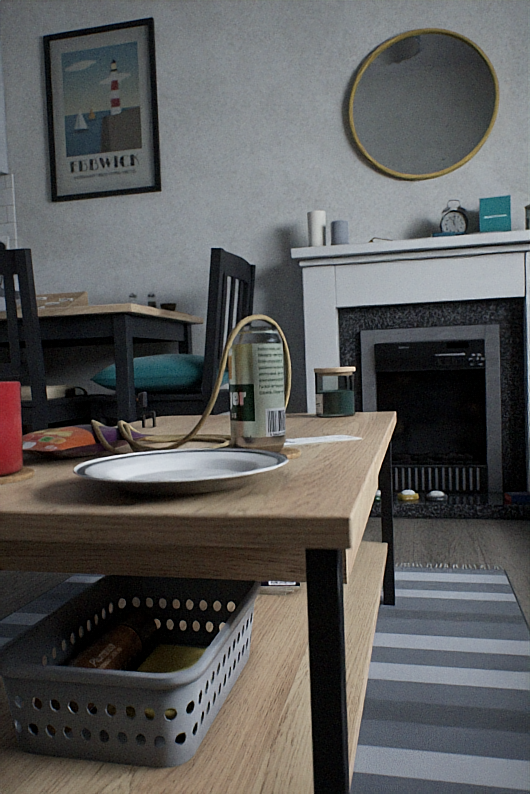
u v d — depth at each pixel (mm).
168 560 740
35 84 2843
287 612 1041
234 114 2650
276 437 764
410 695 1040
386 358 2412
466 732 931
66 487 627
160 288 2763
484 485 2364
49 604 1514
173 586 939
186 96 2692
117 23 2722
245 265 2345
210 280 2100
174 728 639
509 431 2370
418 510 2233
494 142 2433
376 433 1004
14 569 786
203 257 2713
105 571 759
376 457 757
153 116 2709
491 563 1714
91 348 2851
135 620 878
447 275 2337
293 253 2388
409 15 2477
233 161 2662
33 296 2010
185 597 933
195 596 930
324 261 2409
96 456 852
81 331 2116
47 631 778
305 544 475
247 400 755
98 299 2831
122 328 2070
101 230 2810
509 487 2381
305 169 2597
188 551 734
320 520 471
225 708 755
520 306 2339
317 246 2458
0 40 2858
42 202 2866
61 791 615
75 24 2785
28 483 659
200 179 2698
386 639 1254
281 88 2601
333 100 2558
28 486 641
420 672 1116
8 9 2853
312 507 499
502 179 2434
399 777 836
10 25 2854
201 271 2718
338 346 2482
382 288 2391
